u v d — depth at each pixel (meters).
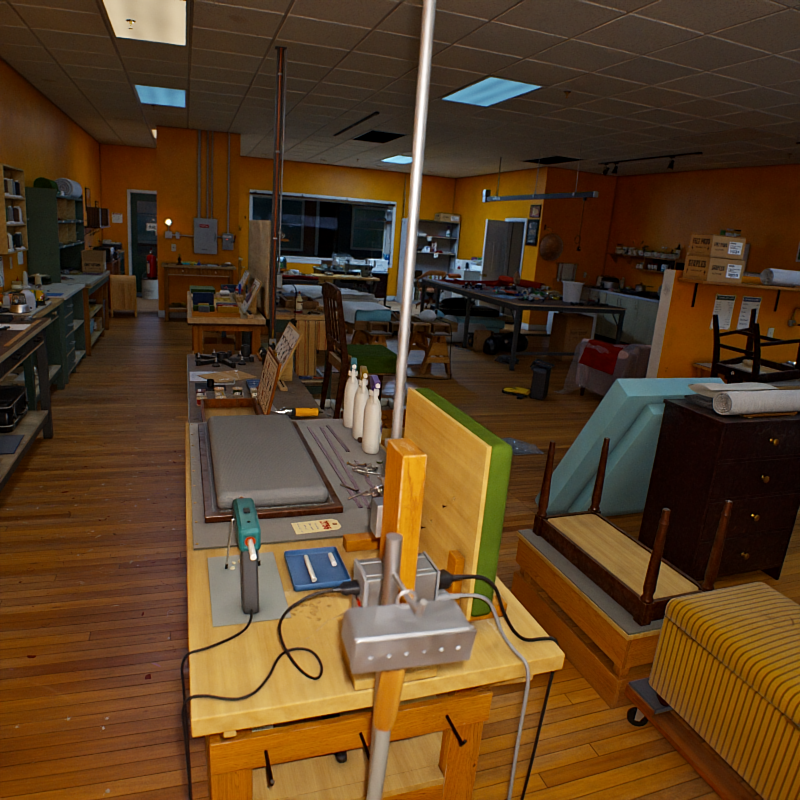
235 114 7.964
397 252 14.622
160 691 2.119
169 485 3.788
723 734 1.732
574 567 2.518
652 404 3.116
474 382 7.123
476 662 1.105
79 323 6.495
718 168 9.135
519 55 4.501
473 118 7.090
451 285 9.728
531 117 6.764
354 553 1.454
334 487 1.802
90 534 3.129
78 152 9.637
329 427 2.332
